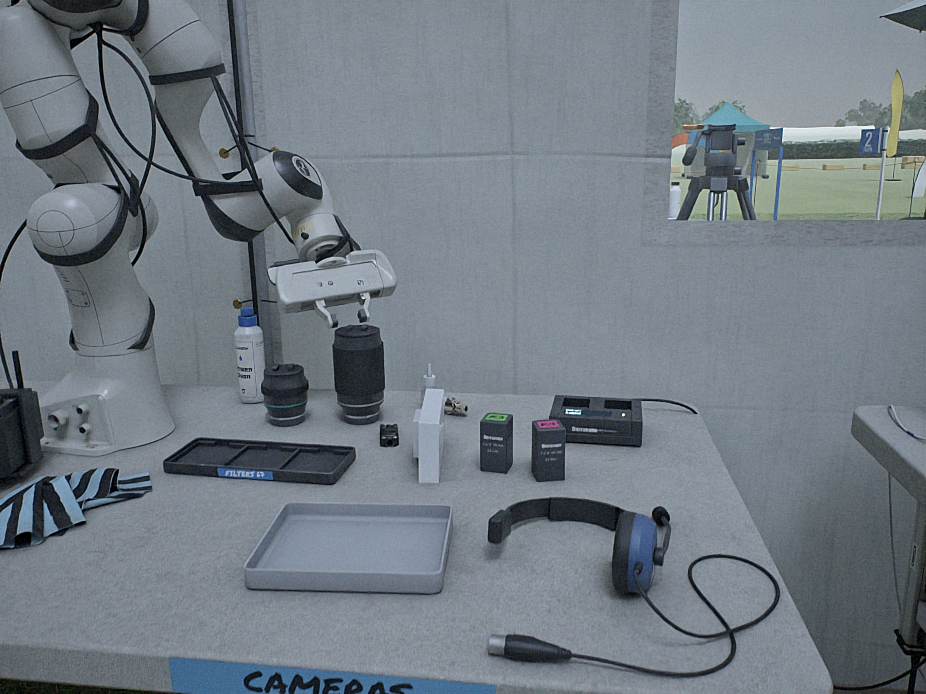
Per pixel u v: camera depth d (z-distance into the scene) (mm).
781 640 662
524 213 1359
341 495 957
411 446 1114
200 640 674
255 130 1391
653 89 1281
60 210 978
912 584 1215
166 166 1435
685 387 1399
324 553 808
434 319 1432
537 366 1426
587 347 1405
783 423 1390
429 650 655
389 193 1387
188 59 1106
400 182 1377
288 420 1200
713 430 1411
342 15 1321
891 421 1188
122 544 844
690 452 1077
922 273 1294
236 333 1293
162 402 1176
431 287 1417
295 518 886
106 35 1389
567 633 676
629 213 1335
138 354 1123
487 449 1012
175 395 1371
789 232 1306
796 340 1351
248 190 1189
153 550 830
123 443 1117
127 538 857
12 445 990
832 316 1332
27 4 1029
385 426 1198
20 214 1499
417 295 1425
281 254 1445
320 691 645
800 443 1395
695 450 1084
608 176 1326
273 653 655
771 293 1337
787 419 1387
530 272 1384
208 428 1201
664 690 604
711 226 1321
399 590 736
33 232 988
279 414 1195
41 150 1033
